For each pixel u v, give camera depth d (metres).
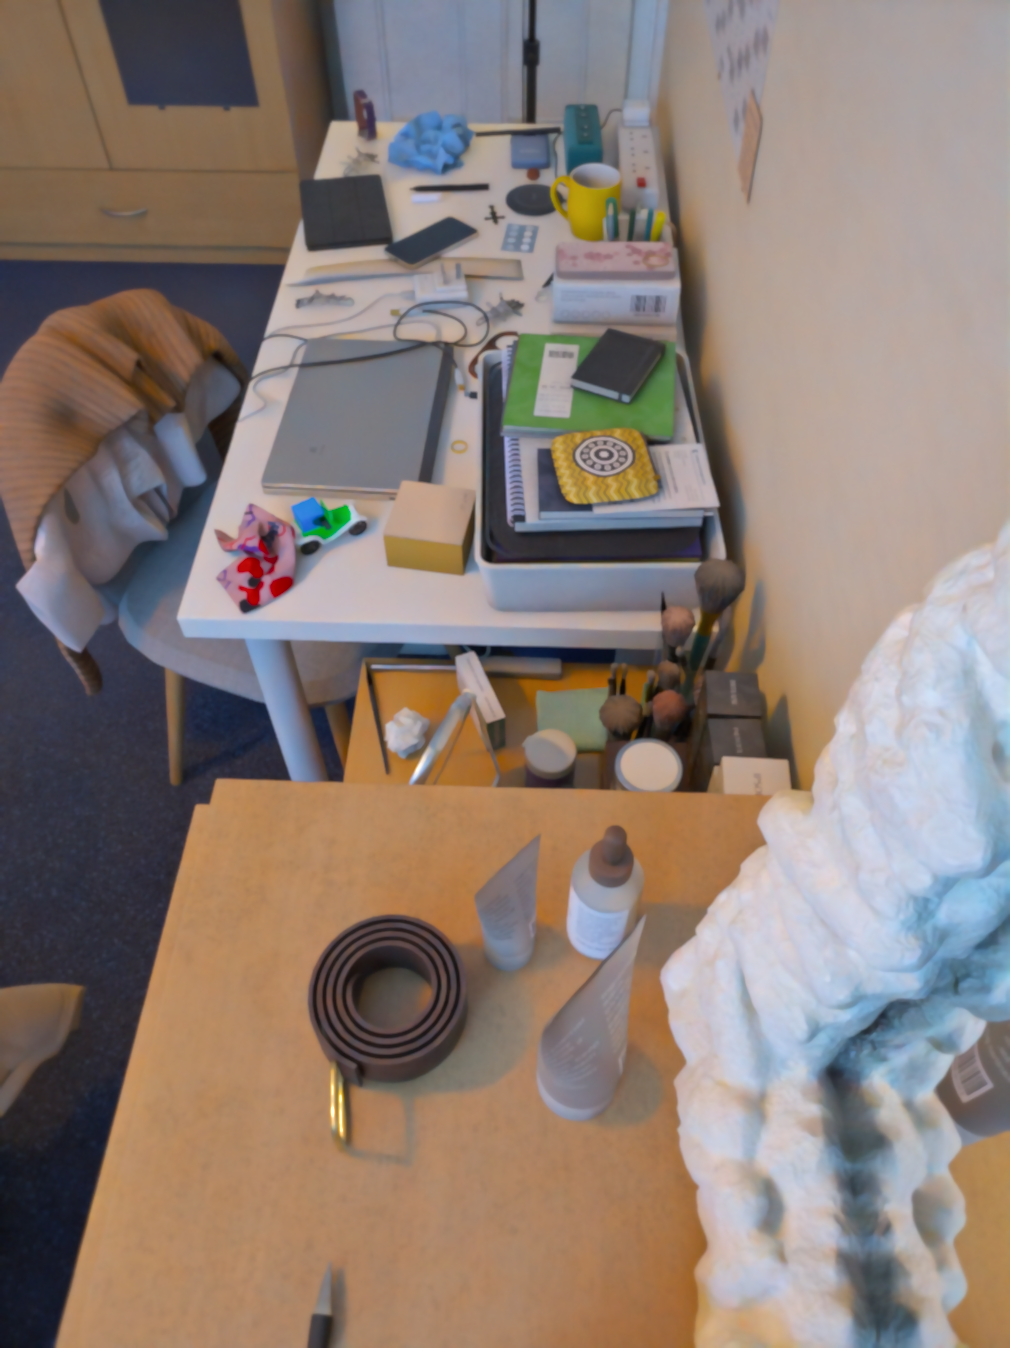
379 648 1.450
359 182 1.679
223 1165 0.523
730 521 1.171
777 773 0.760
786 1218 0.437
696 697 0.939
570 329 1.355
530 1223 0.507
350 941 0.561
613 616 1.113
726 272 1.240
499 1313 0.483
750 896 0.444
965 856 0.290
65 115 2.556
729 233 1.227
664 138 1.933
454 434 1.303
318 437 1.271
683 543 1.067
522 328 1.446
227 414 1.680
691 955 0.518
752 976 0.437
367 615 1.114
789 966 0.412
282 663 1.227
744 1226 0.435
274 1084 0.548
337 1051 0.536
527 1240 0.502
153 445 1.516
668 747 0.865
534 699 1.168
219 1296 0.488
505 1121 0.536
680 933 0.600
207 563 1.163
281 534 1.138
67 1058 1.543
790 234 0.922
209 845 0.637
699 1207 0.476
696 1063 0.497
